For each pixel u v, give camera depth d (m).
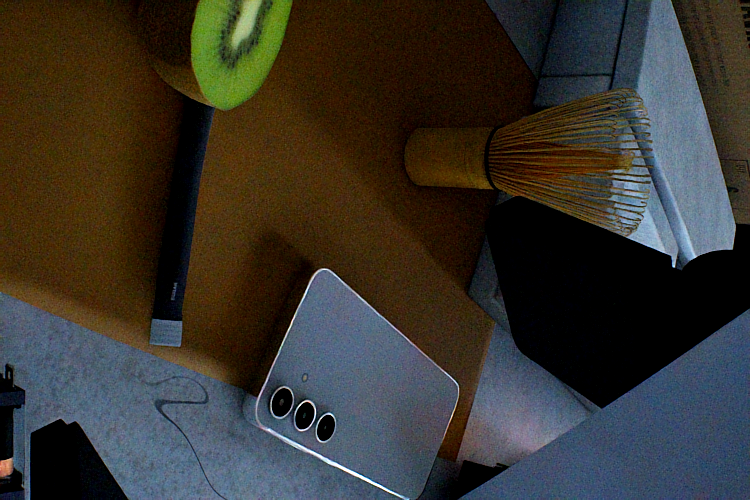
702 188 0.593
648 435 0.050
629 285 0.093
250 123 0.264
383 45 0.324
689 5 0.526
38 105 0.194
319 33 0.289
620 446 0.050
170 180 0.237
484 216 0.415
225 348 0.263
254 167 0.267
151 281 0.234
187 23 0.189
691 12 0.532
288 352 0.280
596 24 0.453
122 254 0.223
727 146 0.685
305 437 0.292
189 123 0.235
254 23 0.216
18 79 0.188
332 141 0.302
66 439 0.098
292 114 0.281
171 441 0.245
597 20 0.453
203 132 0.238
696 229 0.583
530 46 0.450
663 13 0.462
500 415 0.458
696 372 0.054
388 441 0.342
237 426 0.271
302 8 0.280
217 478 0.264
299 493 0.304
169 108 0.233
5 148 0.187
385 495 0.358
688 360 0.056
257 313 0.275
